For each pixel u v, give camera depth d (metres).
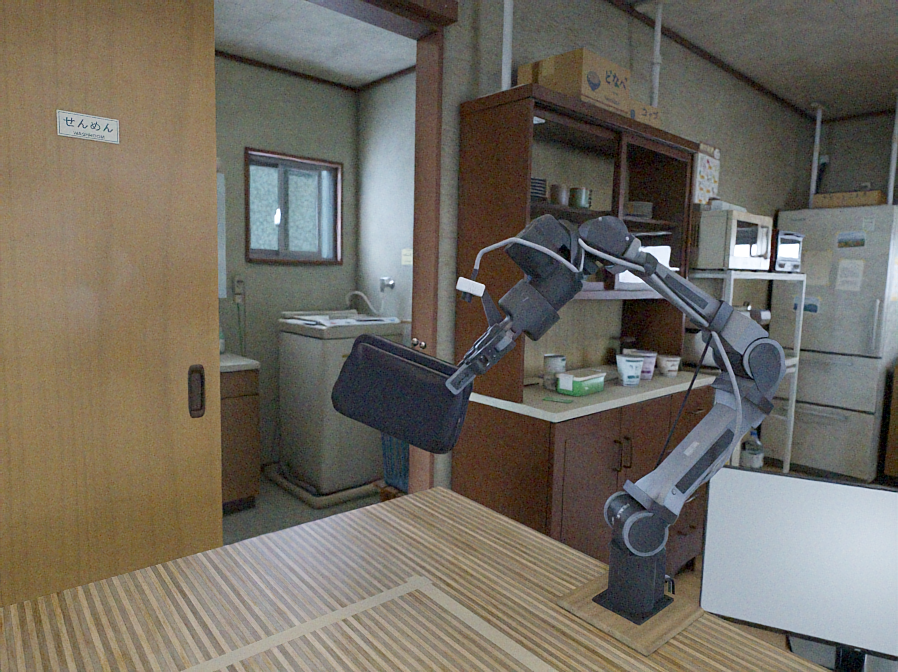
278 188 3.486
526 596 0.869
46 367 1.174
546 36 2.157
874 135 3.926
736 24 2.622
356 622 0.795
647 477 0.842
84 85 1.172
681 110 2.873
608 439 1.872
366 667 0.705
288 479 3.263
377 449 3.283
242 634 0.762
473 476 1.944
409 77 3.310
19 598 1.179
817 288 3.614
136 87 1.234
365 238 3.724
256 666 0.702
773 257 2.757
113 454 1.271
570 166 2.302
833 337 3.563
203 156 1.339
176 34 1.277
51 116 1.140
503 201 1.781
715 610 2.021
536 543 1.042
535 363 2.270
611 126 1.969
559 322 2.349
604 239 0.749
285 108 3.395
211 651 0.727
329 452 3.074
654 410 2.061
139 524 1.320
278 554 0.978
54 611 0.802
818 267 3.604
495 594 0.873
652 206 2.516
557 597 0.869
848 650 1.908
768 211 3.737
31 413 1.164
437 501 1.221
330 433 3.067
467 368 0.749
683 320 2.442
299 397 3.221
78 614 0.797
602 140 2.196
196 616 0.799
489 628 0.788
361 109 3.684
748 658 0.739
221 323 3.262
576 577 0.928
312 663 0.710
